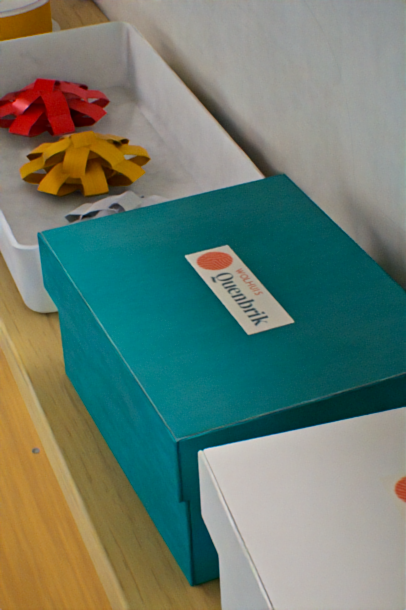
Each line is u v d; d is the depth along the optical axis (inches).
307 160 25.44
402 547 14.99
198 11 29.64
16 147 30.70
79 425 22.47
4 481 45.25
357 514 15.47
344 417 18.55
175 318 20.00
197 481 18.11
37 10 35.21
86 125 30.92
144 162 29.19
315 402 18.22
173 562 19.72
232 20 27.67
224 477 16.11
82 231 22.21
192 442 17.74
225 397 18.37
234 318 19.92
